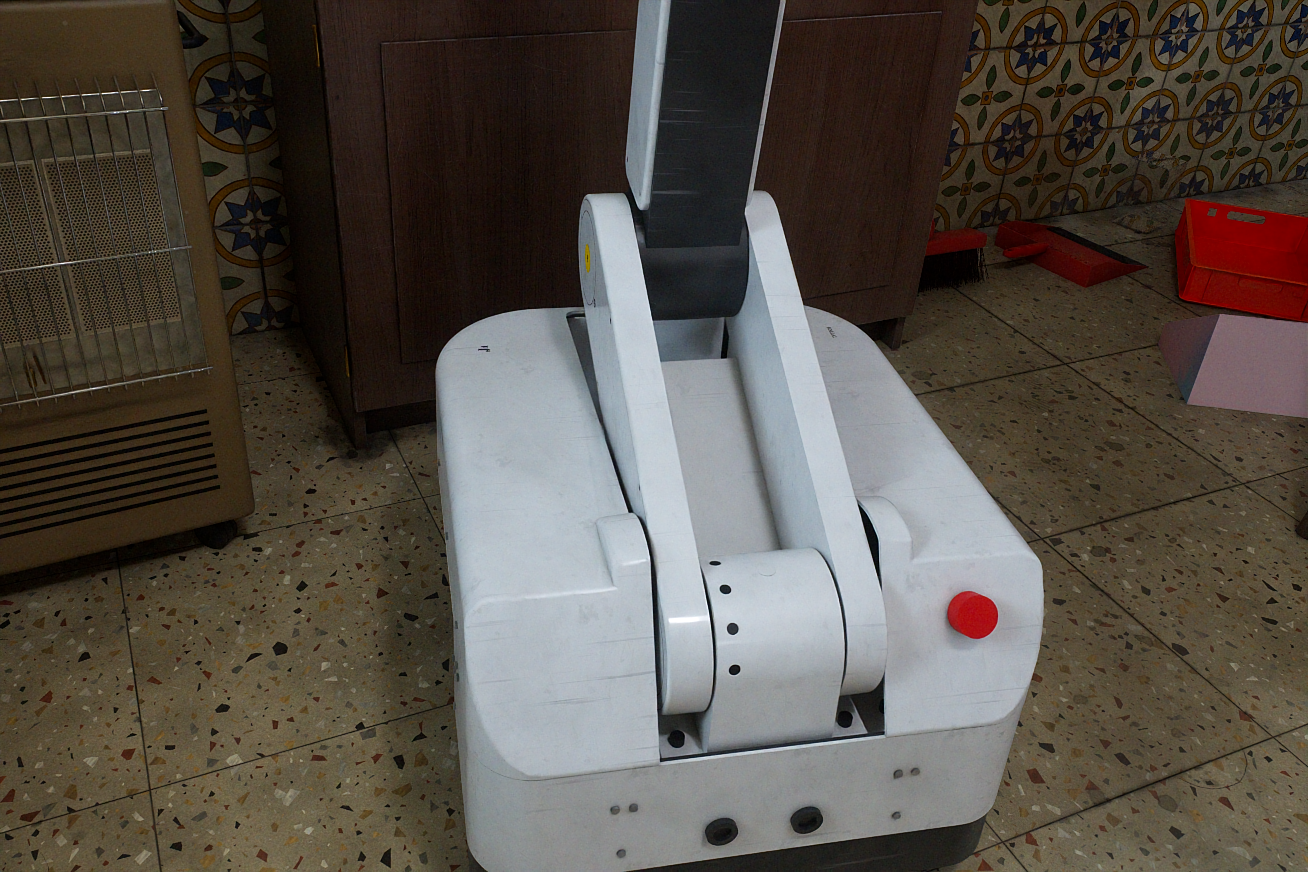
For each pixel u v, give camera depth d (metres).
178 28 1.195
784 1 1.028
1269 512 1.791
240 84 1.835
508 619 0.951
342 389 1.782
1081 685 1.450
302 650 1.416
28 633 1.414
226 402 1.423
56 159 1.167
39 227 1.218
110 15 1.156
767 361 1.152
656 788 1.005
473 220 1.632
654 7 1.033
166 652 1.400
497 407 1.191
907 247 2.011
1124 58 2.591
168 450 1.418
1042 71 2.510
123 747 1.279
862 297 2.027
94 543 1.434
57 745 1.276
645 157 1.107
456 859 1.184
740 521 1.157
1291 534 1.747
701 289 1.192
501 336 1.317
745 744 1.017
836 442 1.073
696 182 1.125
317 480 1.705
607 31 1.573
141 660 1.387
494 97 1.552
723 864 1.086
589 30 1.565
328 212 1.601
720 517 1.156
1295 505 1.811
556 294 1.753
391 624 1.462
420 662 1.411
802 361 1.113
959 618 1.013
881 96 1.818
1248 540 1.727
